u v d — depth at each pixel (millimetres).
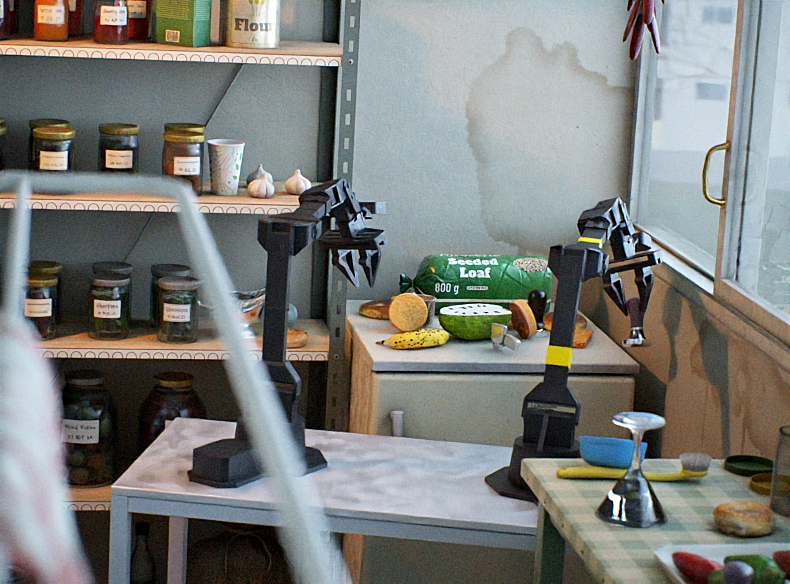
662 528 3086
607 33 4595
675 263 4259
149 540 4673
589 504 3183
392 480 3732
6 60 4398
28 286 4250
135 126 4340
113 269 4401
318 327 4533
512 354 4166
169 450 3843
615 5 4584
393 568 4151
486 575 4186
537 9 4558
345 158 4240
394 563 4149
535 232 4665
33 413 825
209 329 4460
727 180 3870
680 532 3071
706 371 3922
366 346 4168
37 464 765
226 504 3589
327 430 4357
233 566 4468
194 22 4197
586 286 4711
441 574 4170
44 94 4426
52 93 4428
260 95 4501
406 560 4152
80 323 4452
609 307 4604
